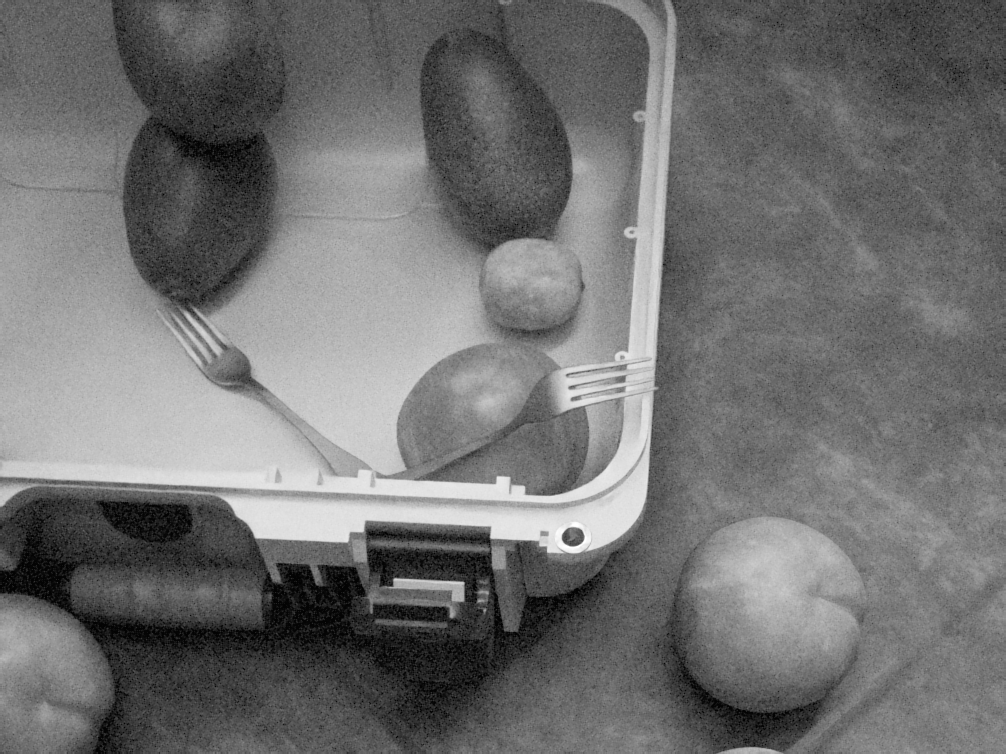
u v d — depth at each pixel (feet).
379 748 2.360
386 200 2.738
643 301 2.280
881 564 2.486
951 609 2.455
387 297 2.663
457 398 2.249
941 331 2.662
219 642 2.428
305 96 2.696
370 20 2.555
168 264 2.512
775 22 2.935
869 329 2.663
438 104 2.499
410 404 2.309
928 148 2.818
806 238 2.738
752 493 2.536
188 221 2.495
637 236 2.326
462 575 2.132
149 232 2.499
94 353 2.616
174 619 2.323
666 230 2.744
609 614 2.450
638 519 2.113
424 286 2.672
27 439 2.550
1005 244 2.735
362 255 2.697
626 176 2.724
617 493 2.119
